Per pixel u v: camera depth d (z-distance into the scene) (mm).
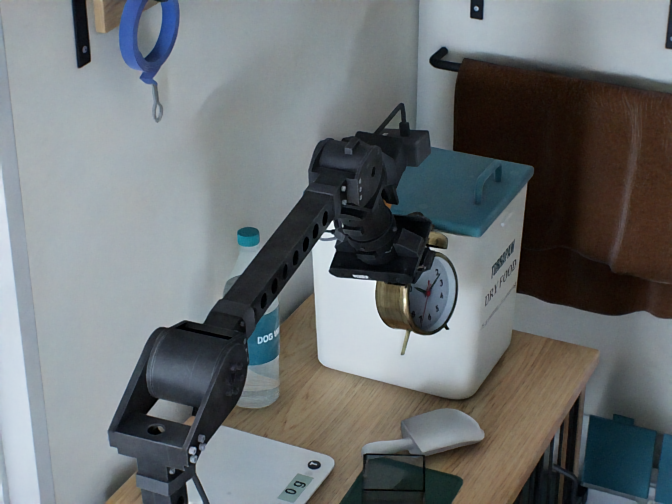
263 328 2149
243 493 2014
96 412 2001
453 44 2745
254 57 2201
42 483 1916
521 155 2682
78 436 1972
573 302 2807
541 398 2240
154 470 1430
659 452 2915
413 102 2814
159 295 2091
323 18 2386
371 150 1748
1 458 1908
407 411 2212
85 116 1833
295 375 2296
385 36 2628
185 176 2088
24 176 1745
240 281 1571
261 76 2233
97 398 1996
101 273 1941
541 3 2637
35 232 1788
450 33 2738
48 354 1868
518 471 2084
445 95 2798
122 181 1941
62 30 1753
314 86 2407
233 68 2150
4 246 1752
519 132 2664
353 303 2230
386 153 1836
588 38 2627
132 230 1989
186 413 2238
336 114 2508
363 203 1755
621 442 2836
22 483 1920
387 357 2249
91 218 1893
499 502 2025
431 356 2212
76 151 1831
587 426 2963
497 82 2645
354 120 2581
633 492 2863
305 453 2092
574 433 2391
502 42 2701
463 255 2107
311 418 2197
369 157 1745
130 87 1912
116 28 1855
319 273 2234
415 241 1871
